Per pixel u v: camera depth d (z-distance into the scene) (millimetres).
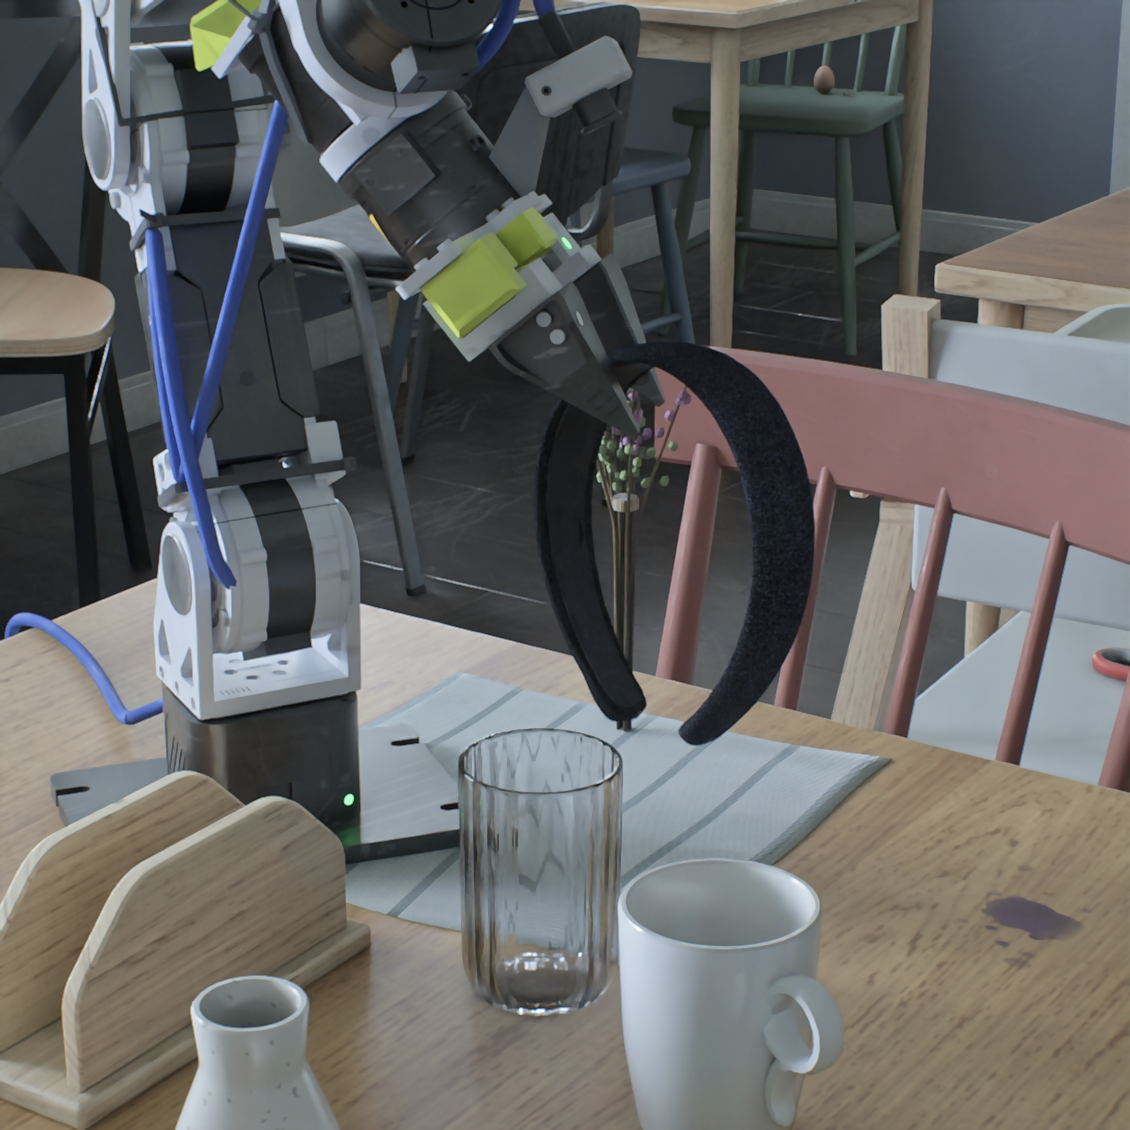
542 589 3680
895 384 1523
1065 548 1464
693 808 1202
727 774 1239
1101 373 1607
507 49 3459
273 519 1109
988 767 1249
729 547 3856
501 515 4006
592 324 942
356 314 3569
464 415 4551
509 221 938
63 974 990
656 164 4383
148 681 1358
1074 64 5532
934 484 1523
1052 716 1802
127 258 4387
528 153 953
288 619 1118
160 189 1115
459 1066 980
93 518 3371
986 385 1649
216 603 1119
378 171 937
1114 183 5539
